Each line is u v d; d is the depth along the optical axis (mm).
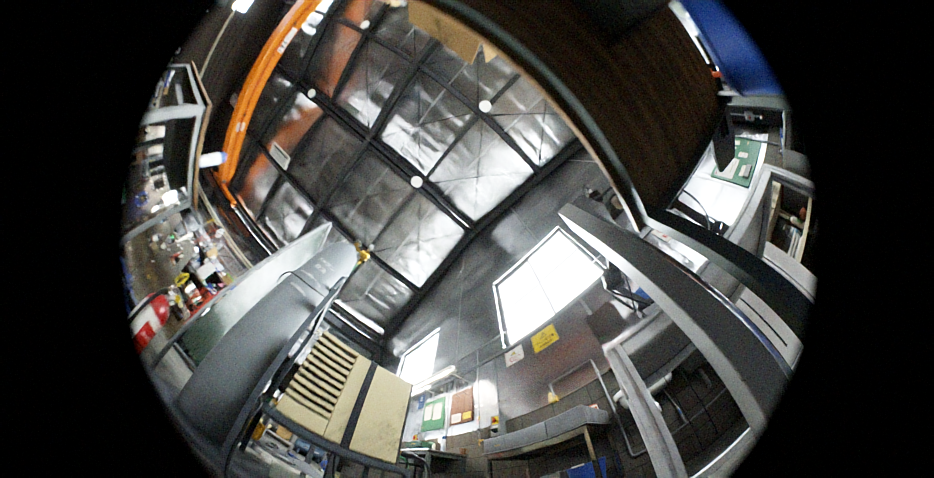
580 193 3850
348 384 584
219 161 463
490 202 7520
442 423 2335
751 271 97
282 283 681
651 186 382
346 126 6306
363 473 450
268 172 5968
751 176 619
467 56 483
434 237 8139
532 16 239
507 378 2267
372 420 531
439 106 5770
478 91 5268
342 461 2826
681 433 432
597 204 458
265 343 446
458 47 461
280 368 861
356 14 3583
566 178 4856
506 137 5754
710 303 122
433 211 7930
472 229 8046
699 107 257
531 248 4088
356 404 539
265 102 5047
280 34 2384
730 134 488
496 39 272
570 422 869
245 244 5160
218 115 3841
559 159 5624
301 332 534
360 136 6516
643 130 327
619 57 257
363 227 7479
